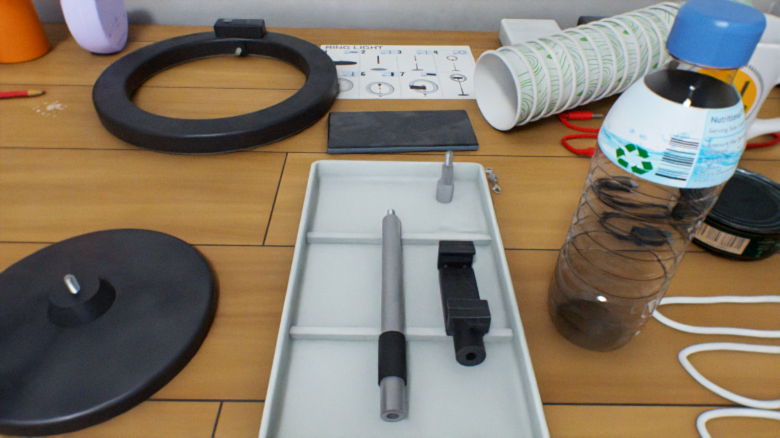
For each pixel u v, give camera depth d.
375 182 0.459
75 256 0.367
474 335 0.307
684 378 0.319
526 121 0.515
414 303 0.355
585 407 0.303
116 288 0.342
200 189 0.453
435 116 0.542
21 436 0.283
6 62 0.633
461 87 0.610
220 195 0.447
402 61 0.662
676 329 0.348
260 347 0.330
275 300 0.360
